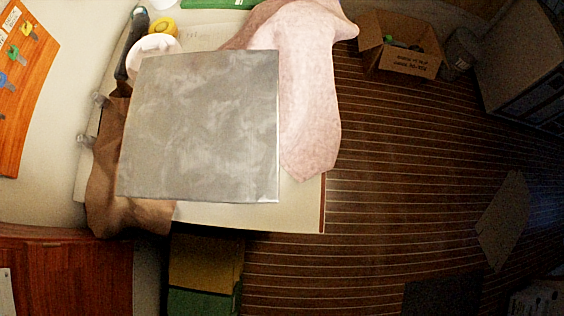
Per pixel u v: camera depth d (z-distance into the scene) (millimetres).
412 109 1348
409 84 1395
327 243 1148
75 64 392
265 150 256
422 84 1400
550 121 1107
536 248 1084
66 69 367
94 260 353
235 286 897
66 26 331
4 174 223
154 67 283
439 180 1234
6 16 162
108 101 471
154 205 396
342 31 413
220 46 512
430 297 1054
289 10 354
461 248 1126
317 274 1107
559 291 630
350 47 1455
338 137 468
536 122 1206
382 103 1352
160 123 262
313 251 1137
